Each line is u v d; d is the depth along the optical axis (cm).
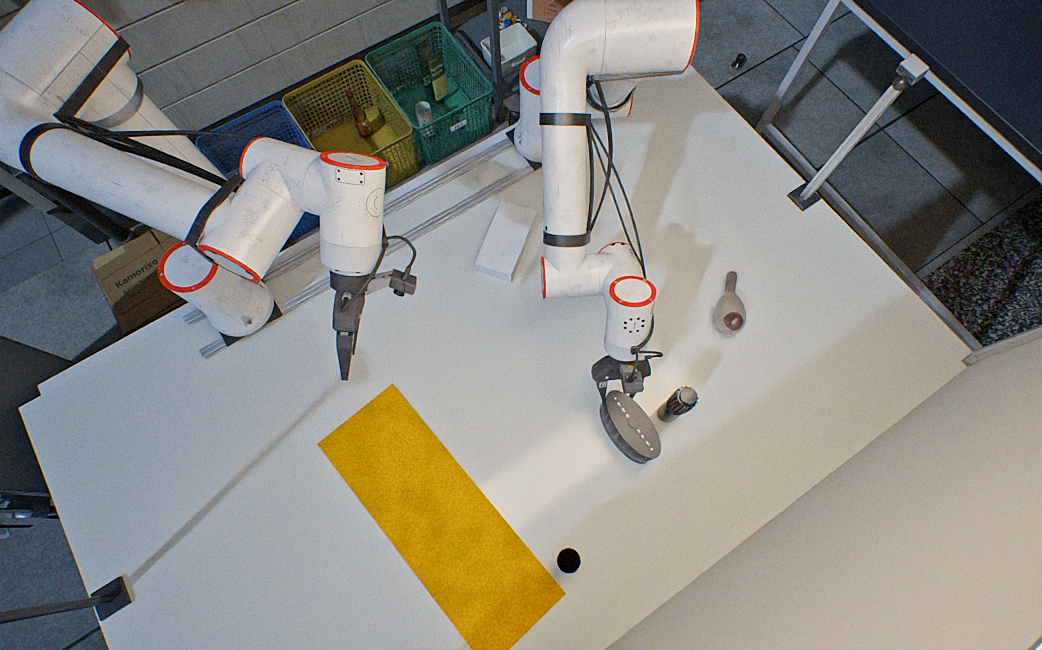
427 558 110.8
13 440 157.3
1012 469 66.1
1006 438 75.3
